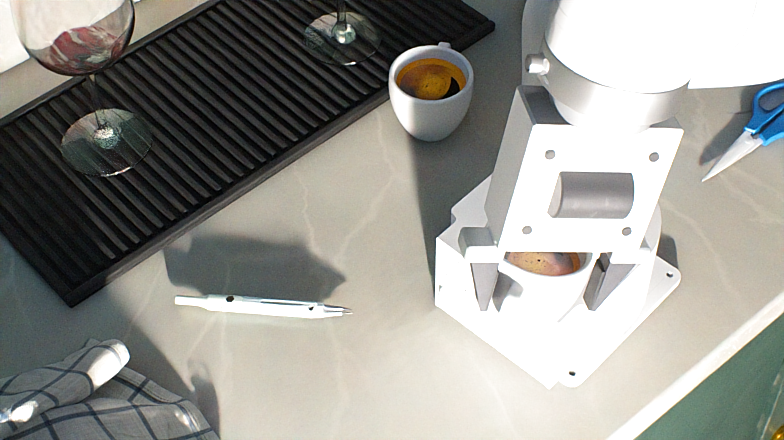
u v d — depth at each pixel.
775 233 0.944
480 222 0.864
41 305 0.925
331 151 1.017
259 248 0.953
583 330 0.833
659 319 0.896
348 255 0.945
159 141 1.026
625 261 0.727
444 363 0.879
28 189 0.990
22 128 1.035
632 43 0.594
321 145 1.022
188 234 0.965
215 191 0.987
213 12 1.123
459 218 0.867
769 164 0.990
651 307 0.897
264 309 0.904
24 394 0.804
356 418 0.852
